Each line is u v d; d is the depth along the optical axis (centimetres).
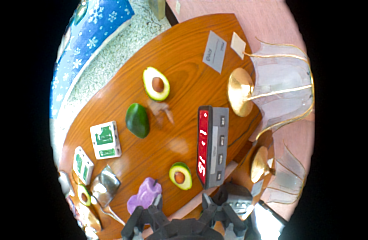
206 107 25.1
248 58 36.9
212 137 24.3
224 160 25.5
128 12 63.0
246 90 29.4
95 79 90.7
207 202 12.5
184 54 30.9
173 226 7.3
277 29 20.9
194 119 32.4
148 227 30.1
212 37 32.7
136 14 97.4
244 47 35.9
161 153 30.5
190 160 32.6
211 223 8.9
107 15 49.1
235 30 35.2
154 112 29.7
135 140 28.7
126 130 28.0
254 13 27.3
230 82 31.8
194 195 33.5
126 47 98.4
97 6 35.5
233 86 31.5
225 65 34.3
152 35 104.3
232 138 35.9
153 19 102.8
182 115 31.5
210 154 23.7
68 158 21.5
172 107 30.7
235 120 35.9
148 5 100.0
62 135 74.3
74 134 22.9
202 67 32.4
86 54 57.7
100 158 24.1
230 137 35.7
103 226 25.2
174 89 30.7
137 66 28.0
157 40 28.9
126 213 28.2
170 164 31.2
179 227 8.0
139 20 98.9
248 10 29.1
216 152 24.4
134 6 95.6
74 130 22.9
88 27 41.0
